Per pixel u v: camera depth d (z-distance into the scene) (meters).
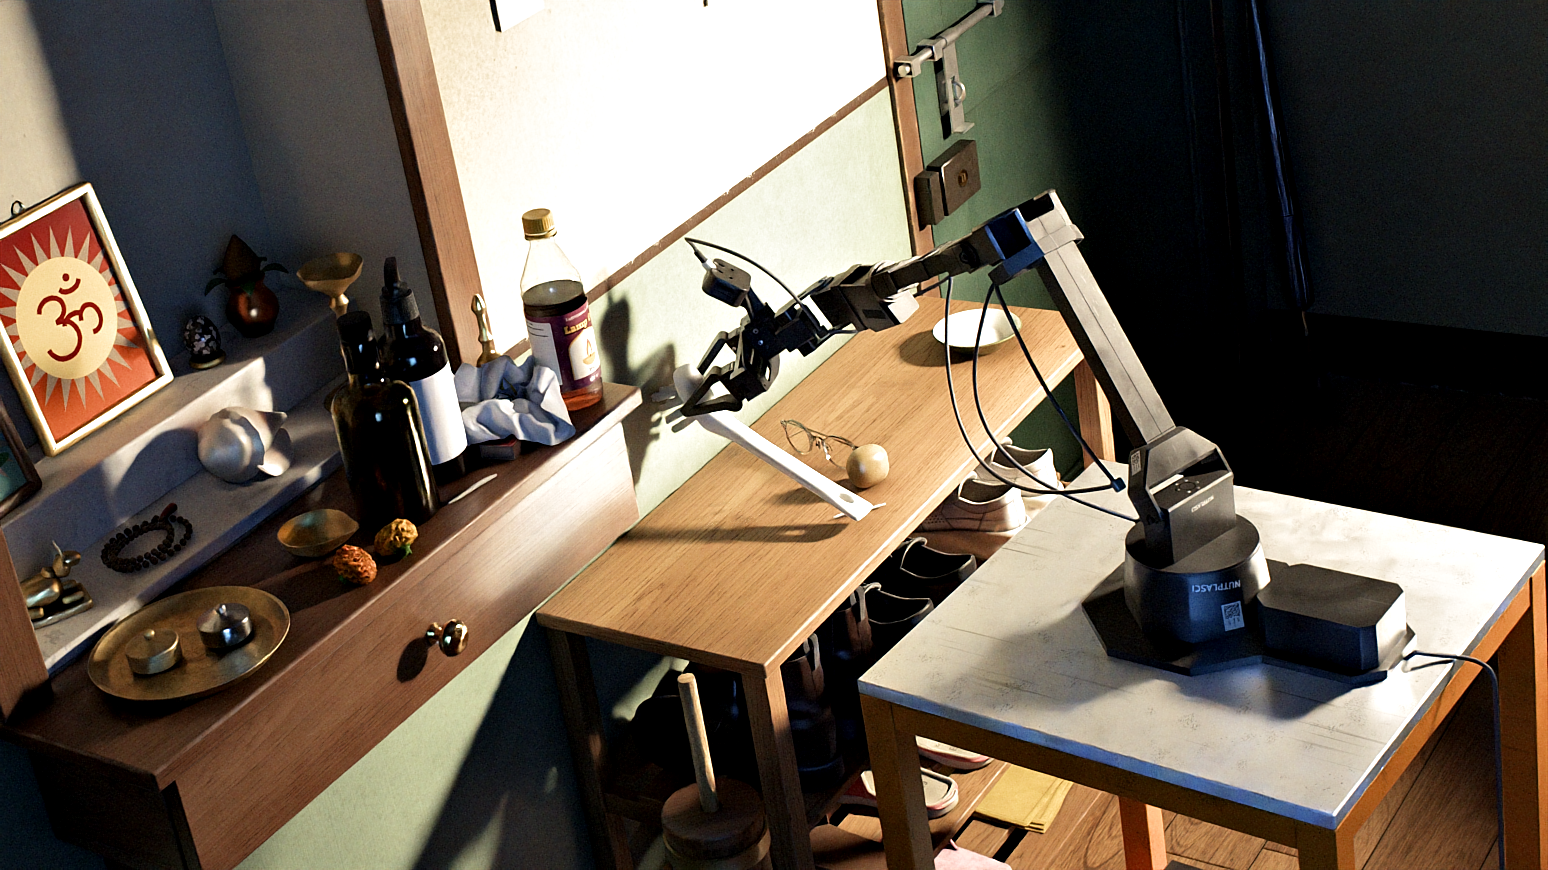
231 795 1.929
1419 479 3.744
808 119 2.882
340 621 2.002
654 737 2.624
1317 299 4.063
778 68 2.817
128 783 1.870
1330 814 1.955
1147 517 2.196
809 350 2.561
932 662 2.274
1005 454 2.312
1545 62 3.650
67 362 2.240
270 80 2.382
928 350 2.932
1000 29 3.231
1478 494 3.670
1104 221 3.578
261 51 2.372
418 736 2.411
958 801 2.787
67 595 2.073
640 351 2.651
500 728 2.518
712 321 2.759
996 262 2.242
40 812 2.021
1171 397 3.818
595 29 2.527
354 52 2.290
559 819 2.619
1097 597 2.305
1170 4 3.688
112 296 2.285
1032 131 3.361
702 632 2.435
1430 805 3.023
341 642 2.000
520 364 2.482
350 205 2.388
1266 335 4.136
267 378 2.351
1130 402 2.210
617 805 2.619
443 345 2.168
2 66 2.189
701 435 2.765
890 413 2.798
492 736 2.508
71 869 2.056
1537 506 3.606
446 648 2.085
